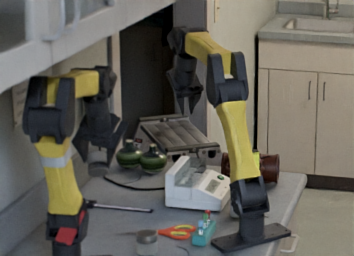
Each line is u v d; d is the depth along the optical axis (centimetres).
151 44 479.7
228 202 236.1
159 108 489.9
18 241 206.7
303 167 483.8
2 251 199.1
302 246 418.2
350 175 481.1
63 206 189.1
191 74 240.1
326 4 500.5
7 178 203.0
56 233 194.6
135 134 348.0
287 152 482.6
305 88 470.6
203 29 232.4
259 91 474.8
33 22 137.8
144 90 488.1
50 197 188.3
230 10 408.8
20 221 206.9
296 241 240.5
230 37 412.9
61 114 176.8
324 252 412.7
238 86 214.8
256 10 467.4
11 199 205.8
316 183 491.3
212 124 391.3
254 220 209.3
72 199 189.0
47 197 220.8
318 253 411.5
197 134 337.5
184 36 229.2
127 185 245.3
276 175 245.7
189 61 235.8
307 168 483.6
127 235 213.7
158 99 488.4
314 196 479.8
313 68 466.7
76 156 237.6
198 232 210.7
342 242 424.1
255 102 483.5
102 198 235.5
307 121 475.8
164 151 318.2
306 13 515.4
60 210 189.8
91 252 204.0
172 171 229.2
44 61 142.4
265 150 484.1
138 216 224.9
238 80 214.8
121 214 225.8
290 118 476.7
